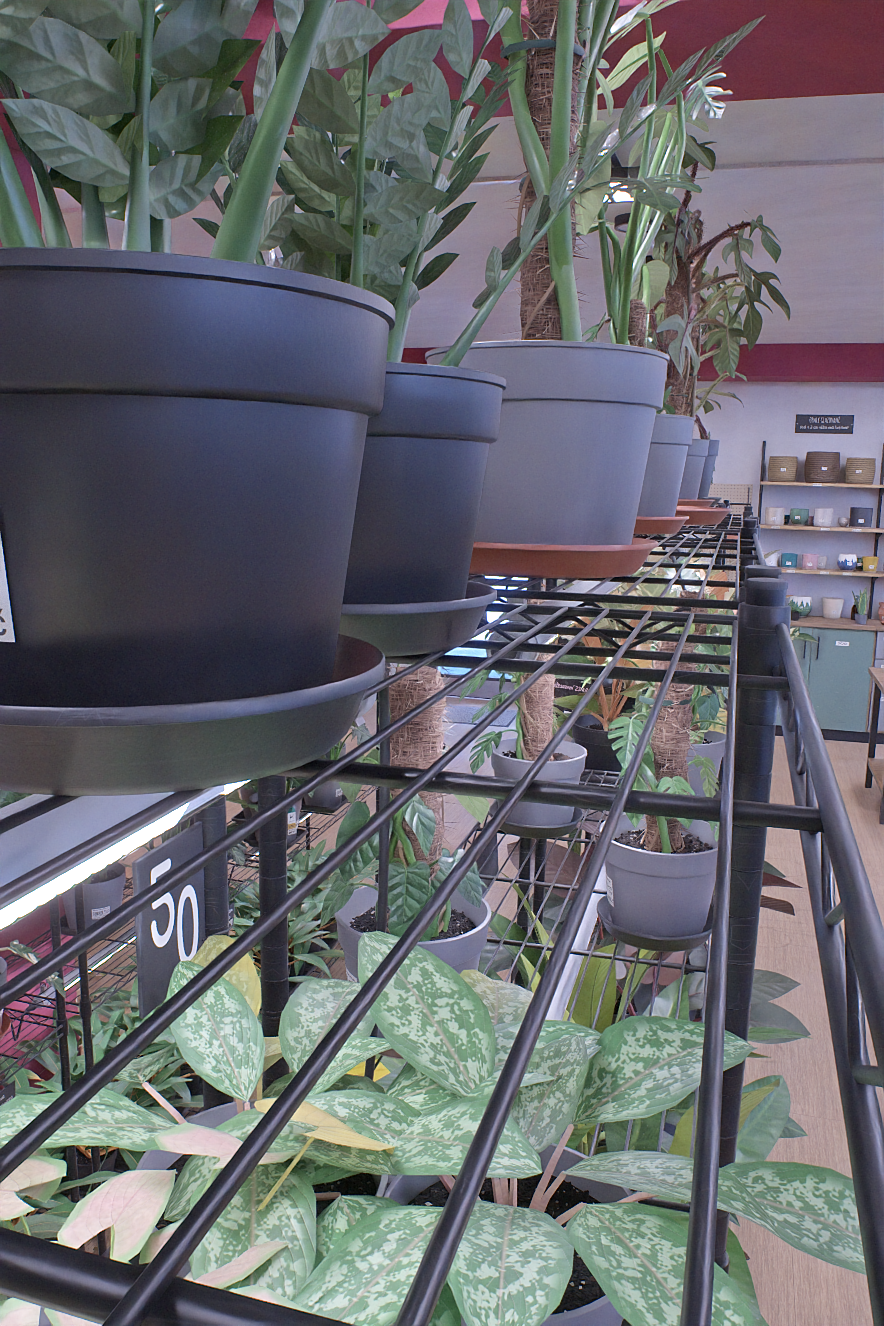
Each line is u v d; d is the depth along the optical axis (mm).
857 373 7118
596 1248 374
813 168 3225
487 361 658
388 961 136
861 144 2975
